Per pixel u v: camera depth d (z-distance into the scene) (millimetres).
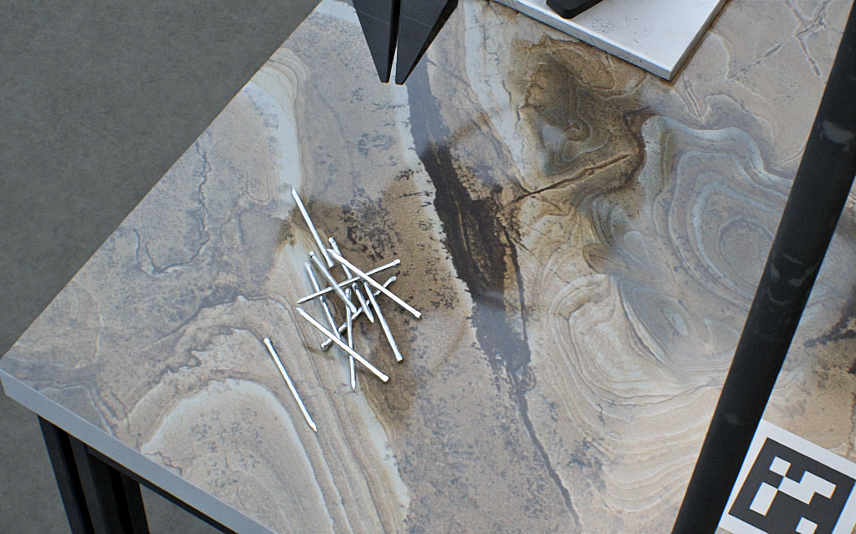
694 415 935
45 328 953
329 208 1010
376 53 932
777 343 597
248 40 2274
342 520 890
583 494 904
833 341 967
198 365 942
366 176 1025
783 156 1047
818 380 951
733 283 989
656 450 921
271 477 903
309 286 976
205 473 903
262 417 925
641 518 897
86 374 936
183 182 1017
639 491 906
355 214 1008
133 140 2166
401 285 979
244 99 1057
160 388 933
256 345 952
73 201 2106
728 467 670
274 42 2274
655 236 1007
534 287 982
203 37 2275
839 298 985
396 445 918
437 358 951
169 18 2293
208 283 975
